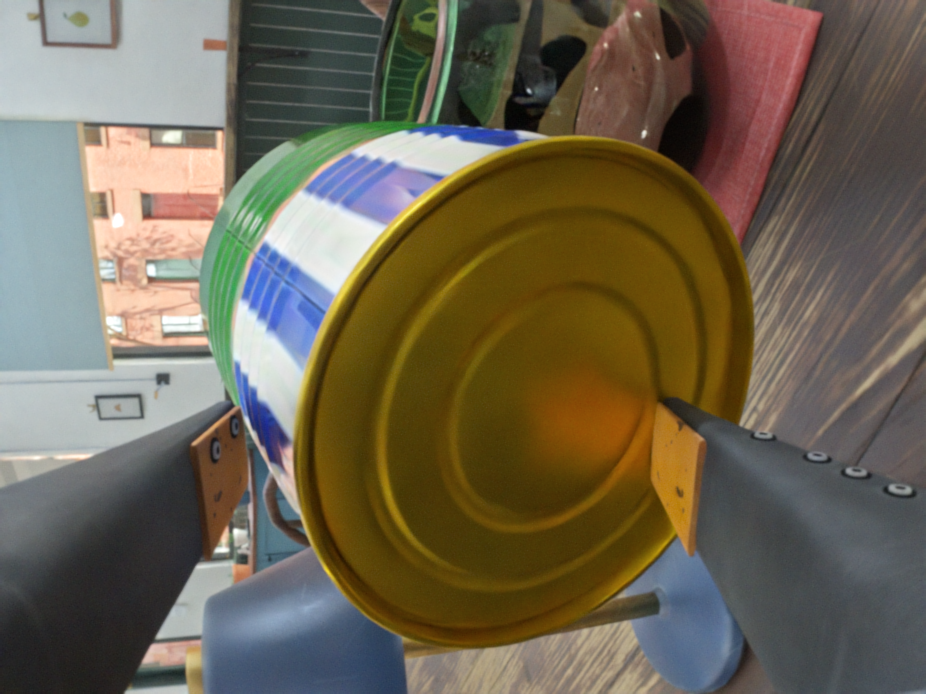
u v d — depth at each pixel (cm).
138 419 425.5
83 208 319.8
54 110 287.6
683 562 34.1
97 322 365.8
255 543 471.7
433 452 10.0
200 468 9.8
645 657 39.7
